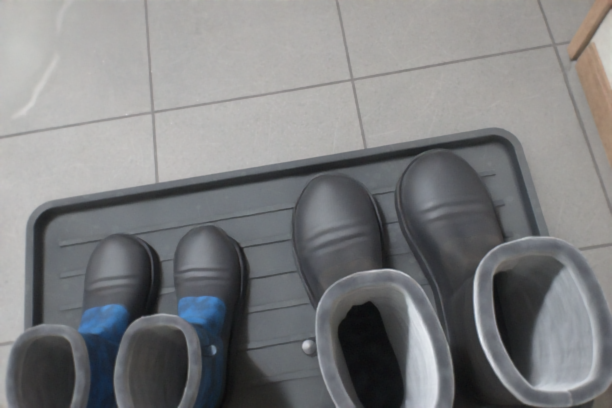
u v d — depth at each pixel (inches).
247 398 27.25
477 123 31.50
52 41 35.10
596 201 29.61
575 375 18.80
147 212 30.74
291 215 30.18
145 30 34.94
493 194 29.88
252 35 34.36
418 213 27.25
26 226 29.93
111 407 22.95
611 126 29.40
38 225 30.33
